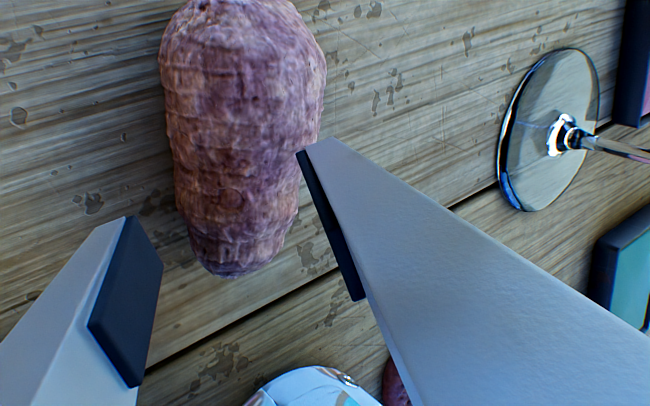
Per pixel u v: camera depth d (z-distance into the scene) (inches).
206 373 7.71
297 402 7.71
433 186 9.42
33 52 5.20
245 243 5.82
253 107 4.95
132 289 3.26
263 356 8.28
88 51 5.48
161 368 7.28
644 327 16.90
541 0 9.64
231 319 7.65
